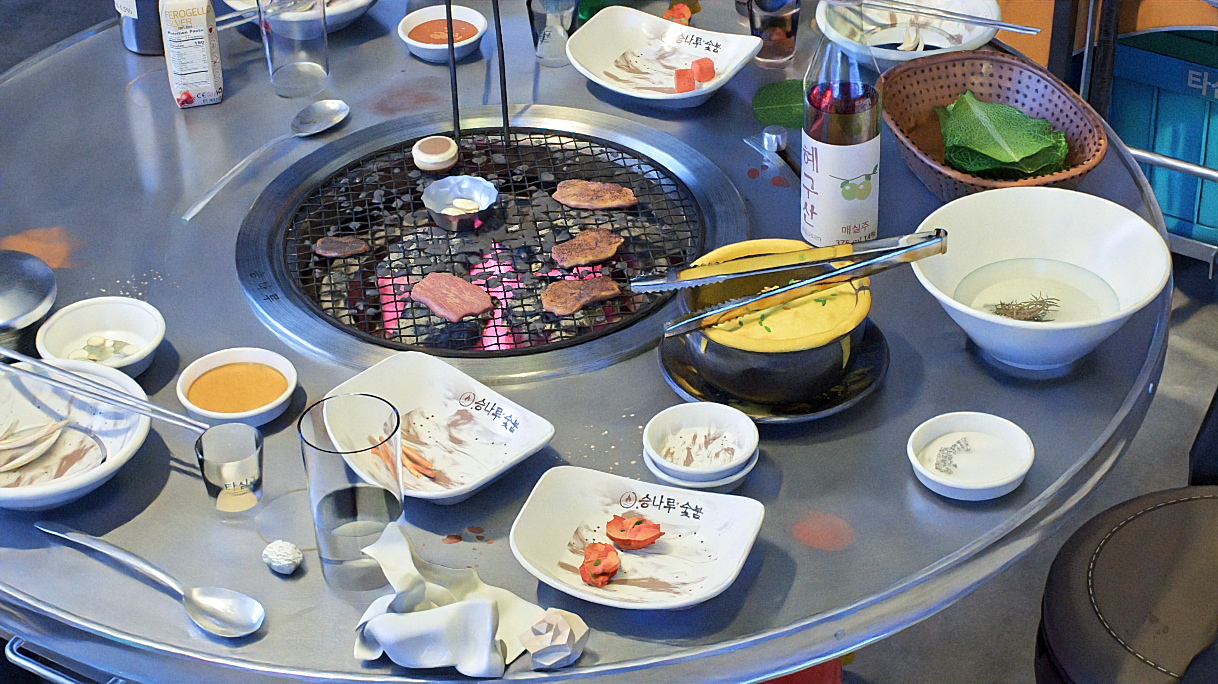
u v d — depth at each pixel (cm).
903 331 207.3
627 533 184.6
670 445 192.9
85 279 216.8
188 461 196.1
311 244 219.3
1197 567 225.0
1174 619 219.5
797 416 194.6
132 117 238.5
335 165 230.0
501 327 217.5
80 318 207.6
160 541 188.4
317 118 237.0
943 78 232.9
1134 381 201.0
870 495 190.5
